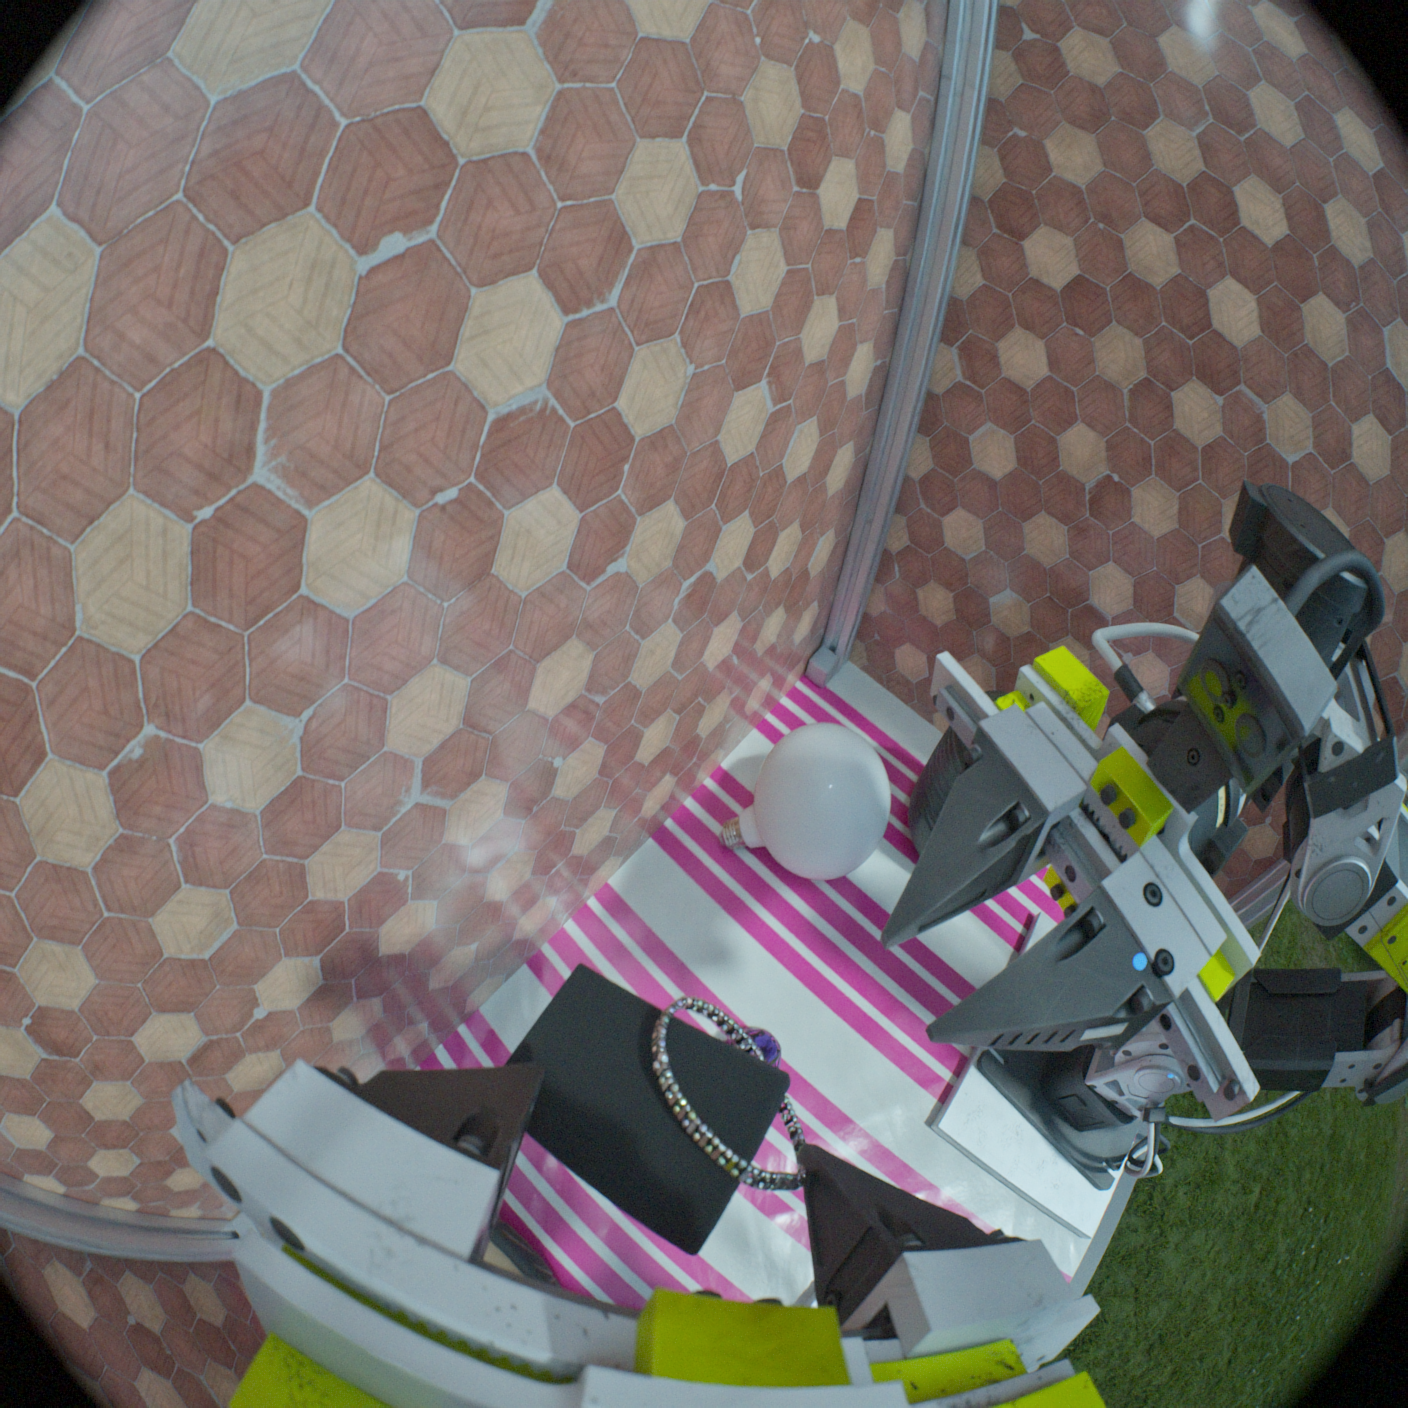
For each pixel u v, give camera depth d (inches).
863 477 18.94
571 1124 5.22
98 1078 4.22
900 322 14.65
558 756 12.84
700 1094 5.28
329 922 8.91
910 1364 2.04
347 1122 2.54
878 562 21.70
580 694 12.28
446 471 6.83
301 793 7.21
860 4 5.86
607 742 14.36
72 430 2.33
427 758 9.33
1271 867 12.49
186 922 5.86
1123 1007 4.32
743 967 17.89
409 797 9.39
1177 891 4.65
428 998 13.40
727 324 9.47
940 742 18.17
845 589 22.54
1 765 2.38
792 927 18.77
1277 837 12.09
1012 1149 13.30
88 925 4.04
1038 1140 13.34
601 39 4.24
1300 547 3.87
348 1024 10.79
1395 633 5.98
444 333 5.64
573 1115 5.31
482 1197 2.56
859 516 20.07
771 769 18.03
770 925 18.80
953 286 13.60
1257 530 4.74
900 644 23.27
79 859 3.79
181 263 2.59
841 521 19.41
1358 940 3.96
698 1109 5.14
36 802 3.00
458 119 3.94
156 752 4.70
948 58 8.16
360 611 6.79
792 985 17.56
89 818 3.88
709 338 9.35
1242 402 8.47
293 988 8.67
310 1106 2.47
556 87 4.42
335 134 3.06
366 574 6.59
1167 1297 19.51
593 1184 4.62
